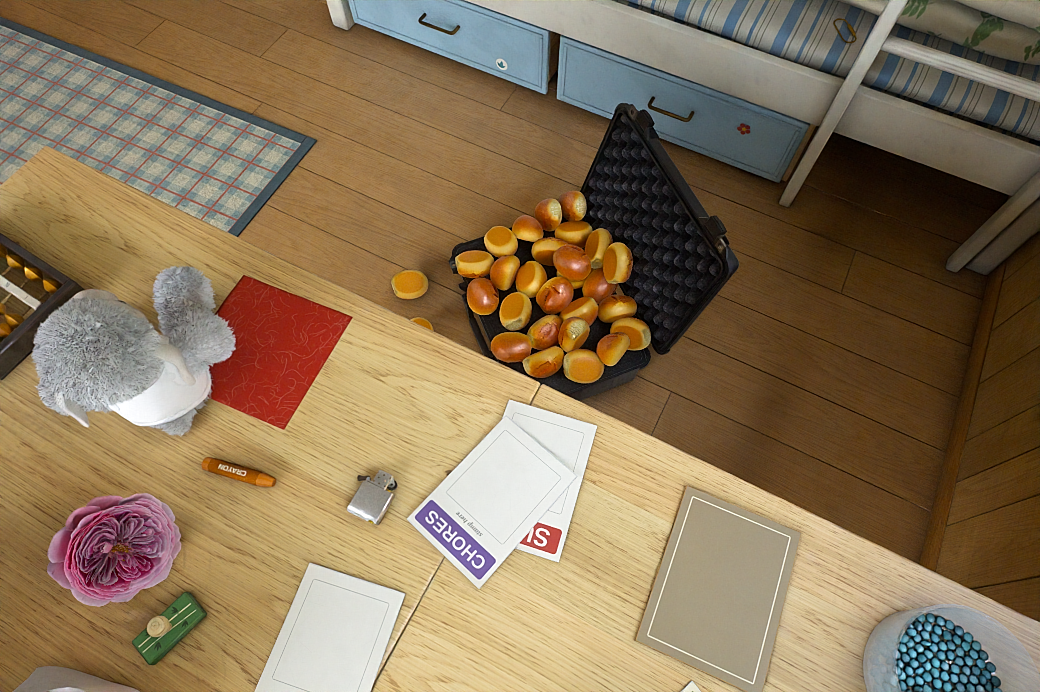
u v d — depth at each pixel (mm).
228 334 692
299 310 791
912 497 1448
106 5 2165
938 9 1434
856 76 1409
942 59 1306
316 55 2063
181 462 706
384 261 1719
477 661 622
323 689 608
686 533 672
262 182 1828
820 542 672
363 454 712
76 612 639
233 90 1994
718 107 1693
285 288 805
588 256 1474
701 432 1514
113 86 1991
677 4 1574
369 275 1699
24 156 1866
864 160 1882
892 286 1693
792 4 1552
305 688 608
